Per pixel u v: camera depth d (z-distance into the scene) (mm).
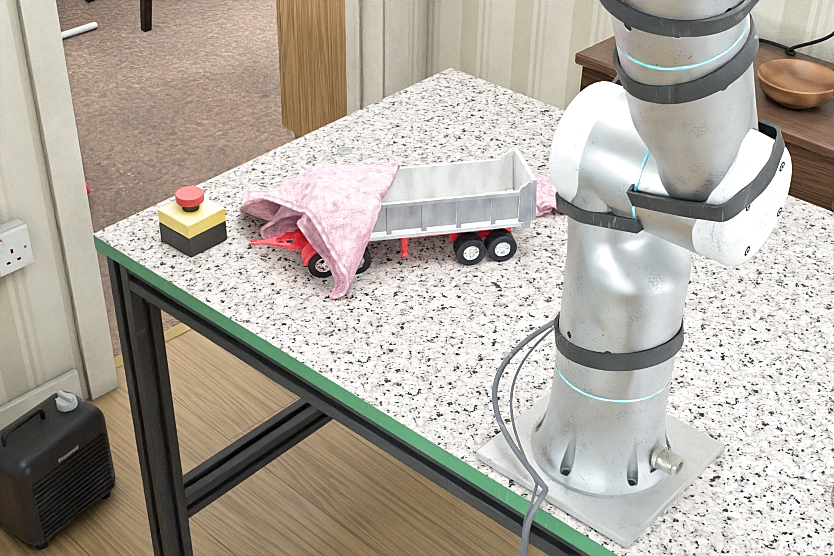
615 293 1123
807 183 1933
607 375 1179
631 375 1176
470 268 1628
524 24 2649
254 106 3743
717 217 997
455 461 1319
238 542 2210
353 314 1534
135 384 1833
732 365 1458
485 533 2240
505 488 1277
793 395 1412
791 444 1340
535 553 2200
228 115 3687
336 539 2221
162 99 3774
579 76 2598
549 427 1276
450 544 2215
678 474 1279
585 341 1171
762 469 1305
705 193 1000
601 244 1112
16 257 2217
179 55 4063
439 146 1925
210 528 2238
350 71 2904
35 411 2133
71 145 2229
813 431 1359
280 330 1503
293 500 2304
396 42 2792
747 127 963
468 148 1921
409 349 1474
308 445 2436
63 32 4151
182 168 3400
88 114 3677
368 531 2239
